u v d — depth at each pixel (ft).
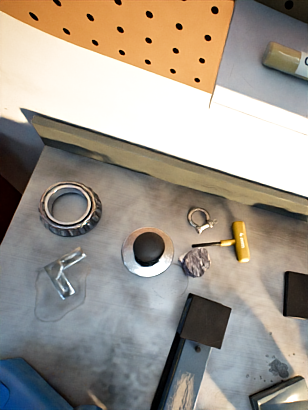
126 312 1.567
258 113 0.608
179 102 1.212
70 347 1.462
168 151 1.599
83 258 1.580
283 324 1.772
